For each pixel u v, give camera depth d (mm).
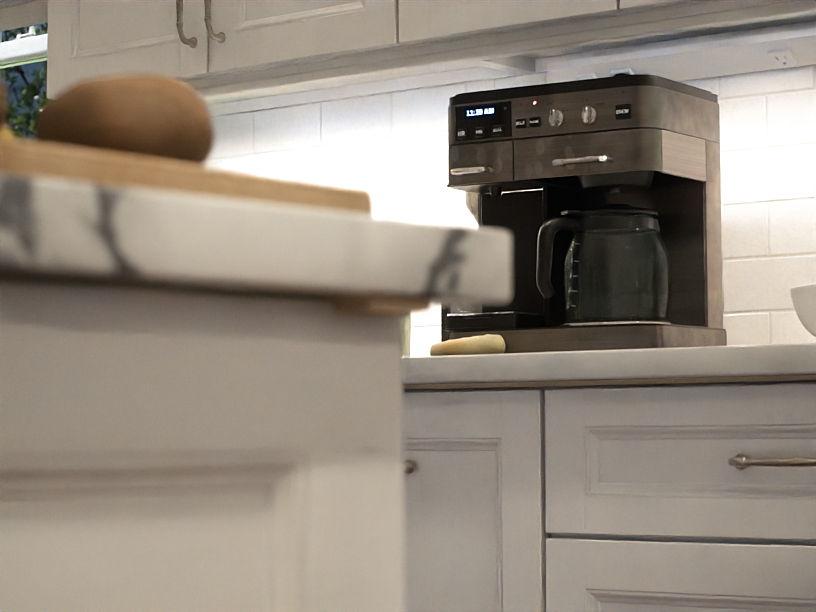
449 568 2533
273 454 863
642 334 2677
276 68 3167
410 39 2975
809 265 2920
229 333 845
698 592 2303
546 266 2747
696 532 2309
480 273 924
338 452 893
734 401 2286
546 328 2754
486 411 2498
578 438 2413
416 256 891
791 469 2247
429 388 2573
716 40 3018
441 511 2545
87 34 3417
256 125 3601
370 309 883
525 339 2770
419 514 2566
